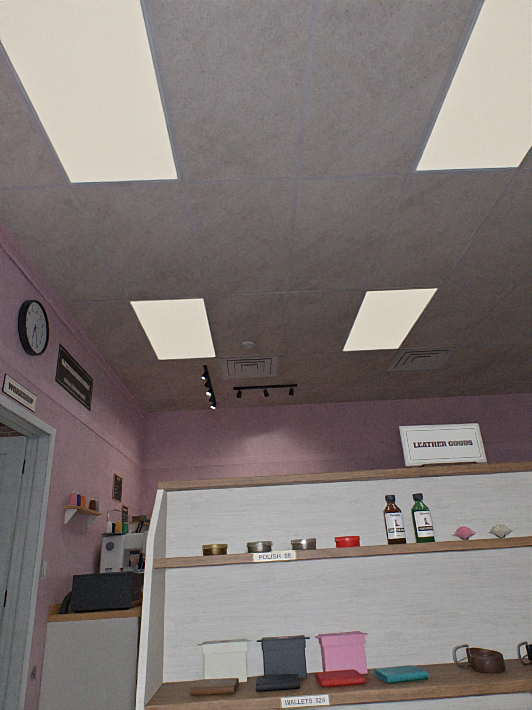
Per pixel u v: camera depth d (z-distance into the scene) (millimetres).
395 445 6248
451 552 1503
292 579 1468
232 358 4845
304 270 3446
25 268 3093
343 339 4588
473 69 2066
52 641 3132
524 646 1405
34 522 3135
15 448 3278
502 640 1410
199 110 2180
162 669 1367
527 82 2139
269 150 2416
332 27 1870
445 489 1578
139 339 4340
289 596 1450
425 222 3017
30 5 1736
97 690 3030
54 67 1954
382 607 1441
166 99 2114
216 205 2767
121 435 5171
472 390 6315
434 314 4207
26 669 2845
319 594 1453
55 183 2541
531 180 2721
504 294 3942
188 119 2221
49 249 3057
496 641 1409
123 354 4625
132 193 2640
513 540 1342
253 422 6347
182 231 2966
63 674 3062
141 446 6088
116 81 2025
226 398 6034
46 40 1853
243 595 1450
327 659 1329
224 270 3388
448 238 3187
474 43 1960
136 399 5869
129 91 2071
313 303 3903
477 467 1550
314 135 2345
